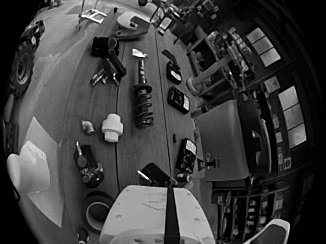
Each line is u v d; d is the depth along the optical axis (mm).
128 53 429
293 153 697
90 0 1061
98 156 258
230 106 955
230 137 829
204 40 2410
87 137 249
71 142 212
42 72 483
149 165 254
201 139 1127
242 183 1309
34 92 401
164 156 404
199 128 1212
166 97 503
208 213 1586
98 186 230
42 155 182
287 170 767
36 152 148
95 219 185
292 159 697
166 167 395
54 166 220
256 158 615
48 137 226
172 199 88
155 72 505
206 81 2309
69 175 182
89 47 302
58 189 202
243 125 735
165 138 431
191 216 66
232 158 808
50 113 578
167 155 414
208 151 1028
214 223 1630
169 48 681
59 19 541
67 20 694
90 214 181
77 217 150
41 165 151
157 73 513
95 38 292
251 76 1674
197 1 1694
